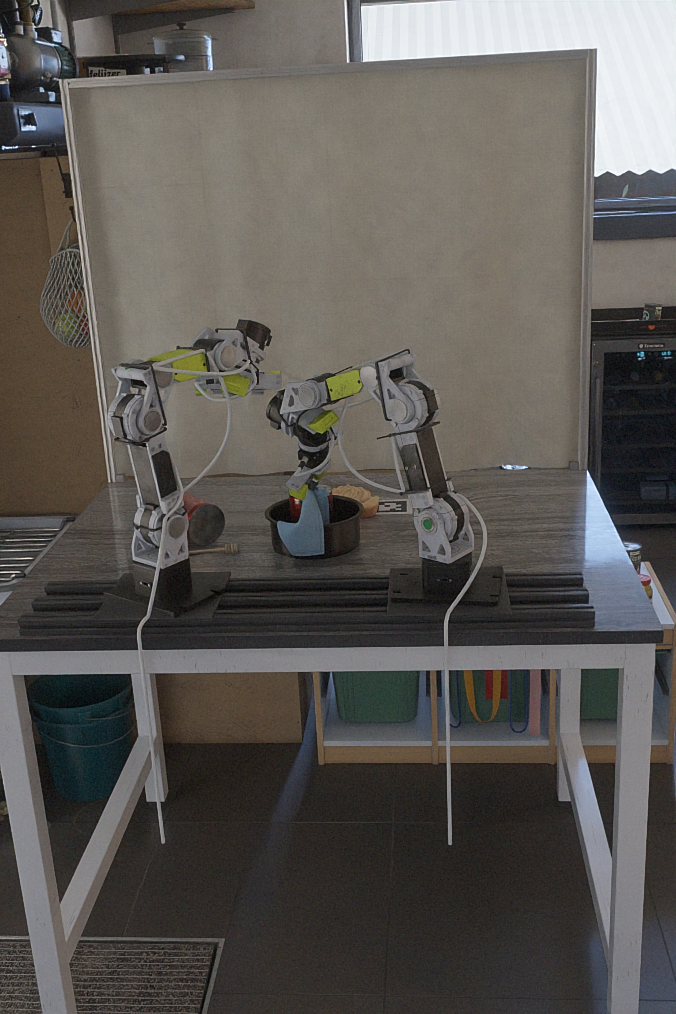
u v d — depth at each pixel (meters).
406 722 3.208
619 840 1.948
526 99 2.423
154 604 1.891
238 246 2.559
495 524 2.313
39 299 2.897
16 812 2.023
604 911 2.183
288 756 3.206
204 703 3.253
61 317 2.702
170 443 2.721
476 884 2.625
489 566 2.001
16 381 2.975
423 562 1.867
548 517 2.337
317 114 2.453
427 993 2.303
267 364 2.654
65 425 3.005
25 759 1.985
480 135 2.439
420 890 2.615
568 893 2.578
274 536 2.210
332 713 3.279
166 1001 2.322
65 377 2.961
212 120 2.481
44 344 2.936
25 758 1.985
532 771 3.068
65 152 3.682
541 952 2.400
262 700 3.235
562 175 2.456
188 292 2.600
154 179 2.522
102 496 2.633
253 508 2.492
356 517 2.182
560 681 2.782
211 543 2.291
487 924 2.492
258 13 4.651
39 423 3.009
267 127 2.476
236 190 2.518
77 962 2.445
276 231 2.554
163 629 1.881
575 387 2.608
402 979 2.345
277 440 2.722
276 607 1.935
